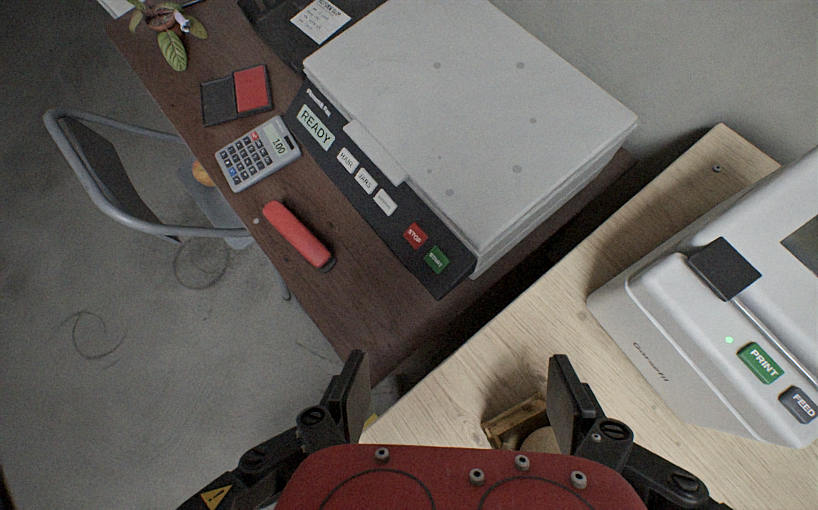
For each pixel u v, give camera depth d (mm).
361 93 529
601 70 600
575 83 500
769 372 268
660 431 390
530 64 516
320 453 115
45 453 1326
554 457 110
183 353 1385
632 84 572
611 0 513
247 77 758
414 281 616
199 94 775
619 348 418
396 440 412
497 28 539
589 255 451
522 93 503
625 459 119
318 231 658
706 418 335
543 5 608
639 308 326
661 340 325
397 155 494
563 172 464
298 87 756
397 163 494
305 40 785
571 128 481
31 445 1339
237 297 1430
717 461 378
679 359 318
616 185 752
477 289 602
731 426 308
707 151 476
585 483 99
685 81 505
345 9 800
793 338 274
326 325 608
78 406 1364
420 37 548
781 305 277
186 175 1072
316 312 616
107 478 1282
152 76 802
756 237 293
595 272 445
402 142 499
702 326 285
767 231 293
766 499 365
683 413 368
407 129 504
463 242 480
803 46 385
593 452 119
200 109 763
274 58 784
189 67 799
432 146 493
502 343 431
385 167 494
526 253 612
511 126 490
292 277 638
